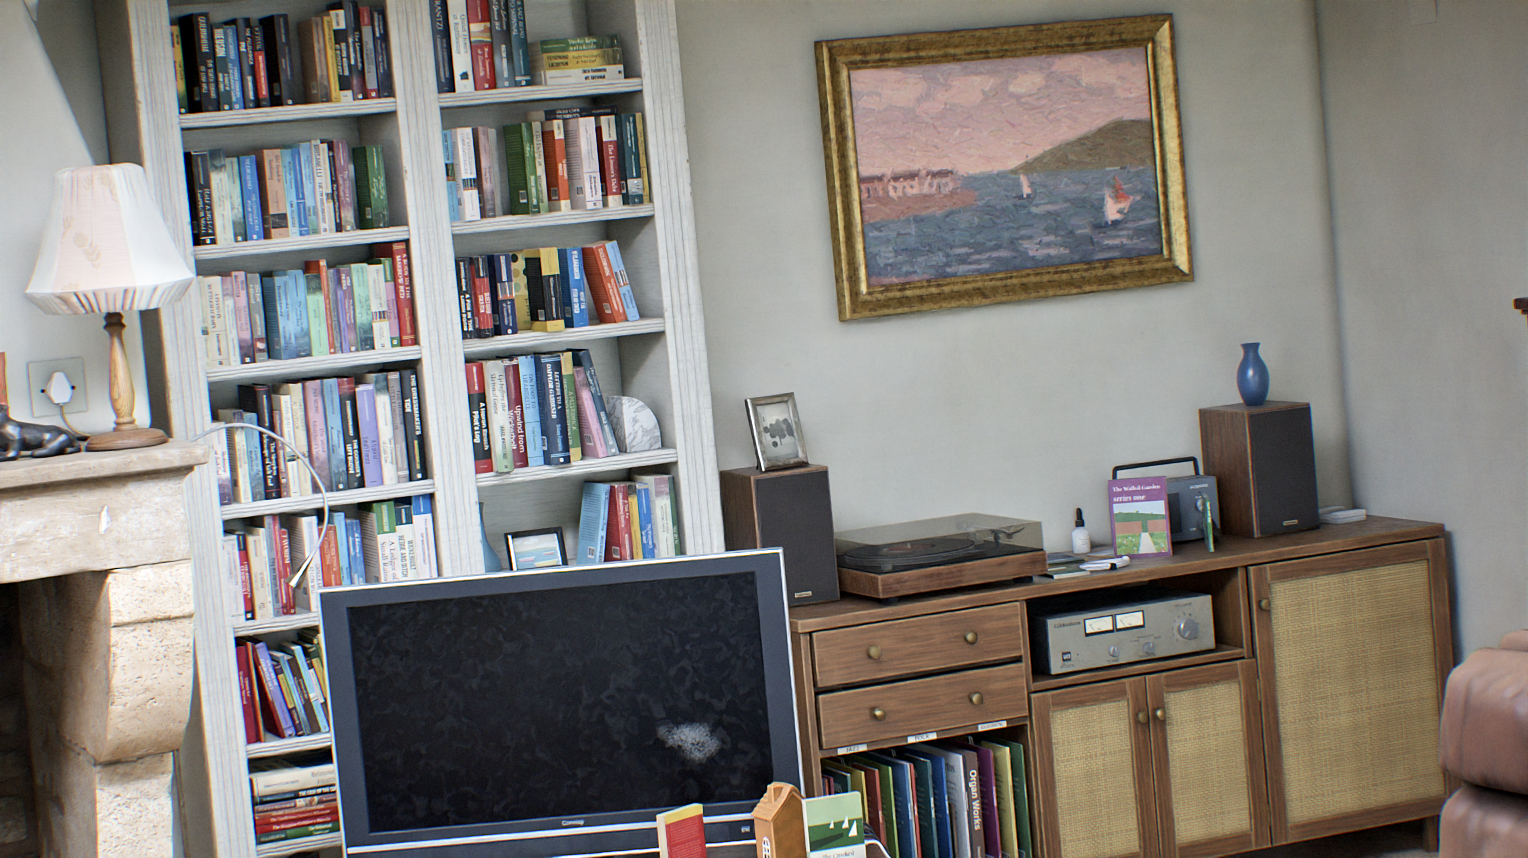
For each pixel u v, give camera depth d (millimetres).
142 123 6805
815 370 7781
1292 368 8284
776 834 6178
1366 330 8215
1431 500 8037
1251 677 7710
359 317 7014
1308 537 7876
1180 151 8086
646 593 6412
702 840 6223
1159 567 7608
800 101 7739
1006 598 7459
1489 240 7693
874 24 7804
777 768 6430
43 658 6864
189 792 7111
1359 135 8144
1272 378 8263
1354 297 8248
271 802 6988
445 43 7071
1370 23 8043
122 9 6827
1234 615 7747
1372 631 7843
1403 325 8062
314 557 7012
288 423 6967
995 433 7970
